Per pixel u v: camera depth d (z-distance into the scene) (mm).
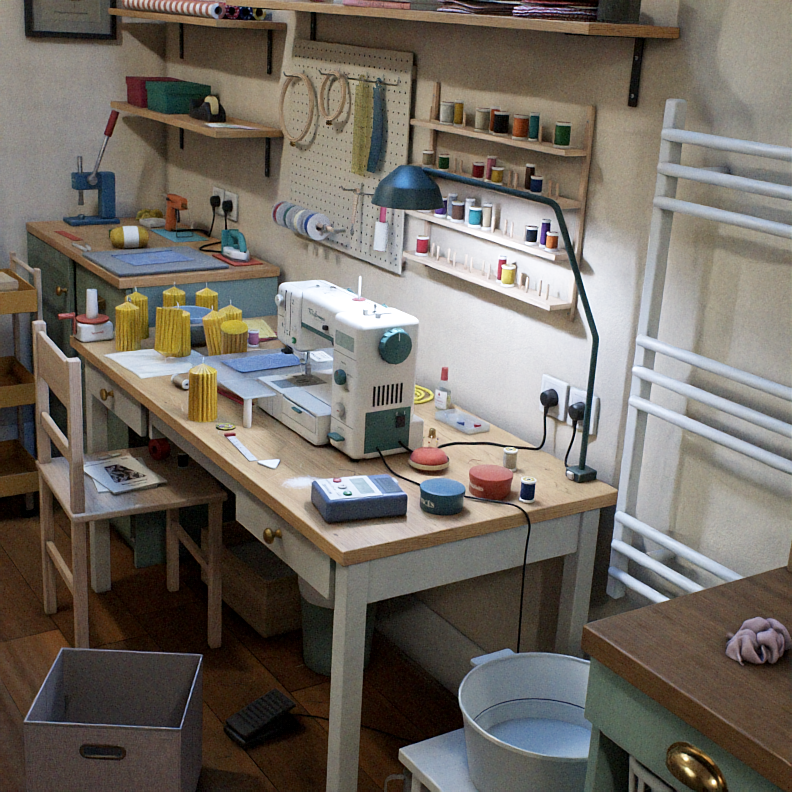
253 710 2870
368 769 2763
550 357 2609
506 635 2880
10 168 4017
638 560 2320
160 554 3678
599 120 2388
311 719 2941
